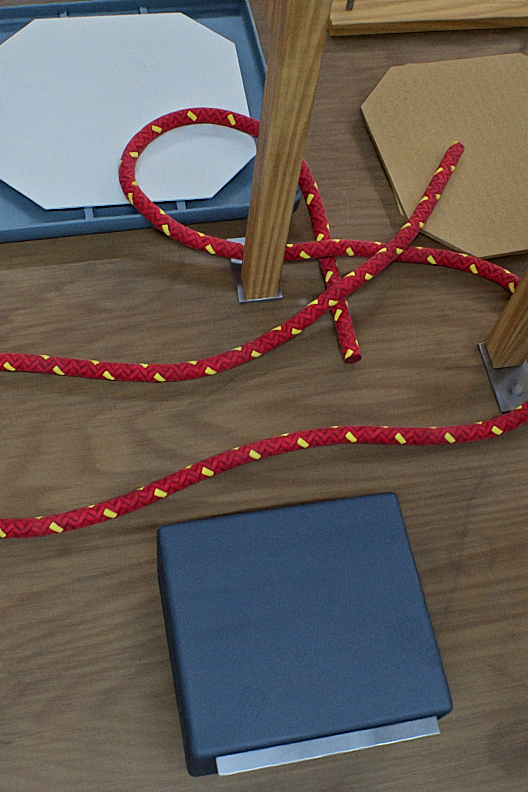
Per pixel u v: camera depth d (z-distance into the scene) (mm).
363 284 614
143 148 629
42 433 547
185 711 412
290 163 487
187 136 644
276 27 420
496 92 696
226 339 586
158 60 675
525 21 739
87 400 559
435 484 553
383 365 587
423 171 653
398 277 619
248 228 555
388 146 661
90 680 485
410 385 582
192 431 555
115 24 689
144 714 480
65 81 659
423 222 621
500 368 590
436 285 619
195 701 412
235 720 410
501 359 579
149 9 709
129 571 514
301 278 612
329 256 609
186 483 531
